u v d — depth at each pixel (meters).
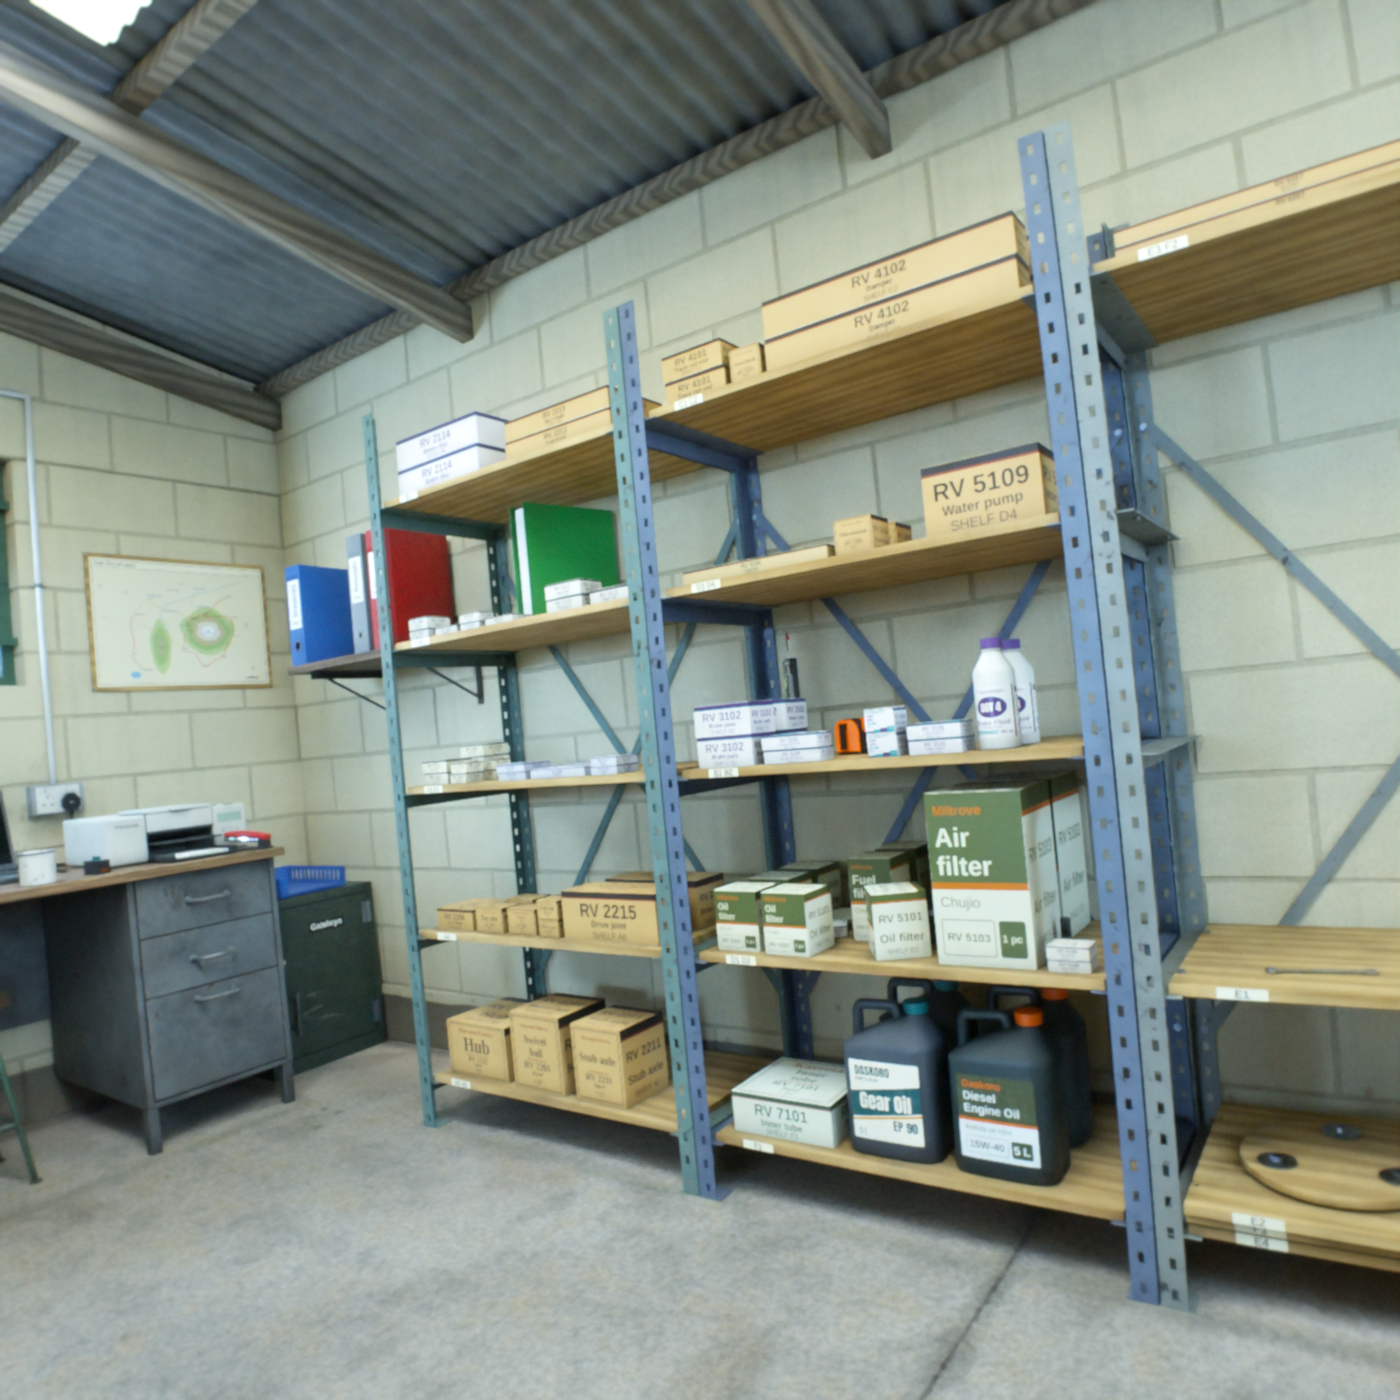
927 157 2.122
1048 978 1.601
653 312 2.573
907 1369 1.419
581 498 2.667
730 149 2.325
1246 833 1.809
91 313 3.083
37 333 2.928
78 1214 2.164
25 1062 2.782
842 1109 1.926
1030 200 1.556
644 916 2.131
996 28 1.942
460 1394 1.452
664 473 2.488
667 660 2.589
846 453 2.263
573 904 2.253
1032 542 1.740
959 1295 1.590
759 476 2.402
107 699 3.068
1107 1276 1.597
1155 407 1.872
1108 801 1.525
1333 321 1.696
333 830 3.500
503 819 2.978
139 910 2.508
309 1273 1.842
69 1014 2.744
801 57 1.903
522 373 2.862
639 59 2.111
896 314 1.743
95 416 3.106
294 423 3.553
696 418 2.065
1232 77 1.765
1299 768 1.756
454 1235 1.949
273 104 2.223
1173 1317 1.469
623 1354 1.519
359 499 3.338
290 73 2.138
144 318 3.135
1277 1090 1.793
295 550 3.576
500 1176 2.206
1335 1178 1.449
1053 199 1.535
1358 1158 1.499
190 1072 2.573
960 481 1.689
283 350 3.363
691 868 2.570
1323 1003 1.371
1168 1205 1.577
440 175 2.480
